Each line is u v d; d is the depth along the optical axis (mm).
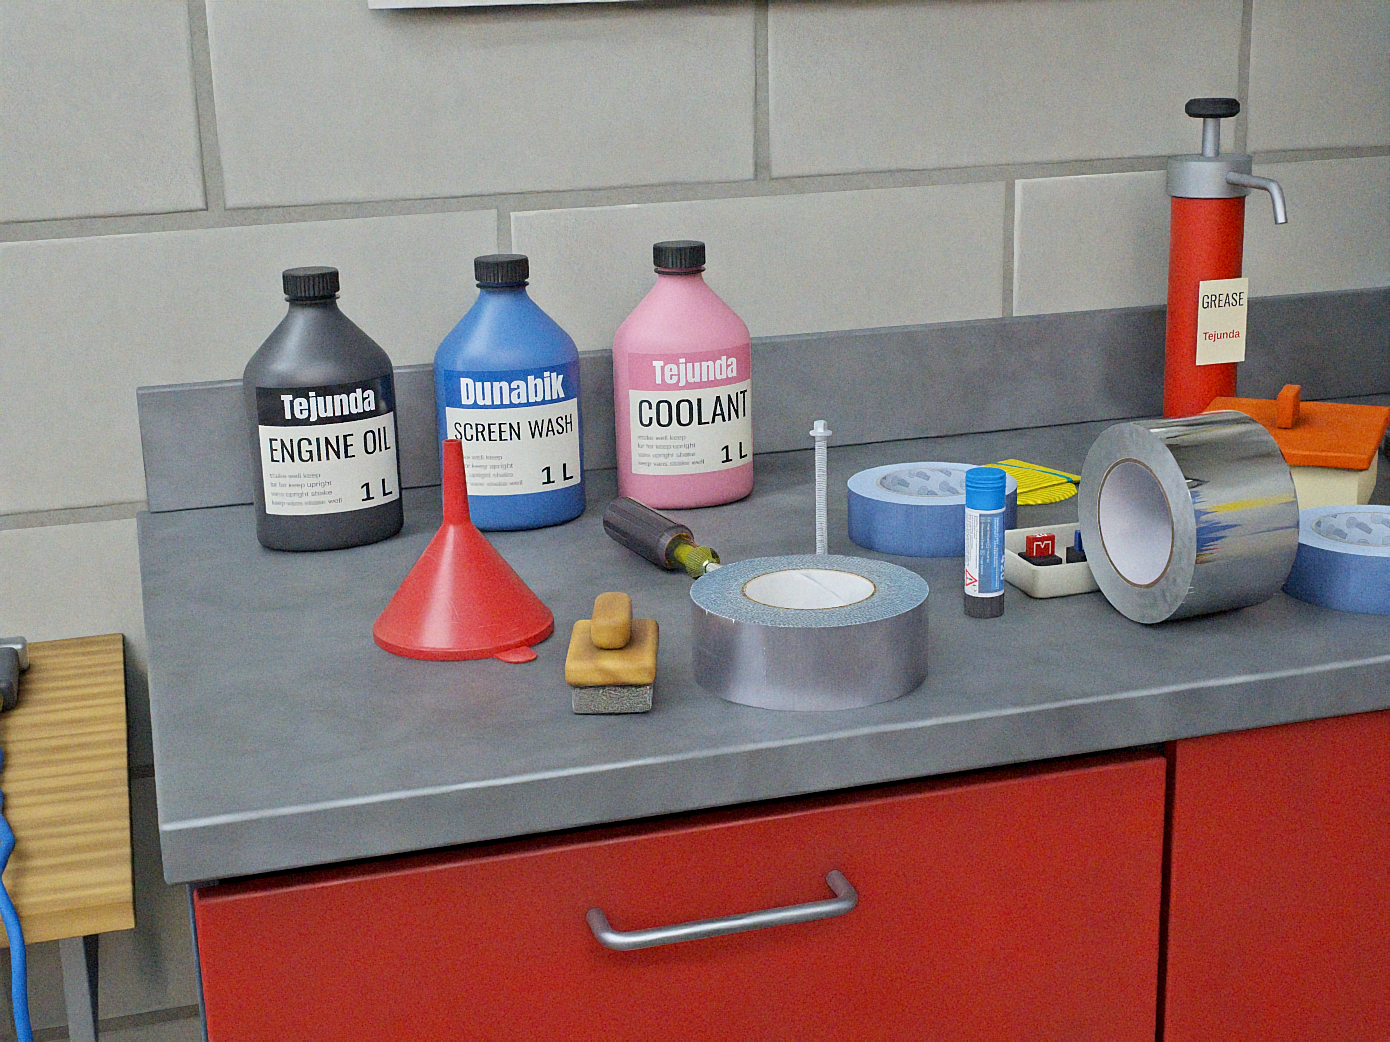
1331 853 1213
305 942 1036
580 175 1603
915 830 1124
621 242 1628
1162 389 1782
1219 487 1178
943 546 1382
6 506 1542
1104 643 1203
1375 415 1498
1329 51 1765
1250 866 1198
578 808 1044
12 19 1454
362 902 1039
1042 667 1165
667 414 1498
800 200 1662
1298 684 1155
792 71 1630
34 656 1538
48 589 1569
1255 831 1192
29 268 1502
